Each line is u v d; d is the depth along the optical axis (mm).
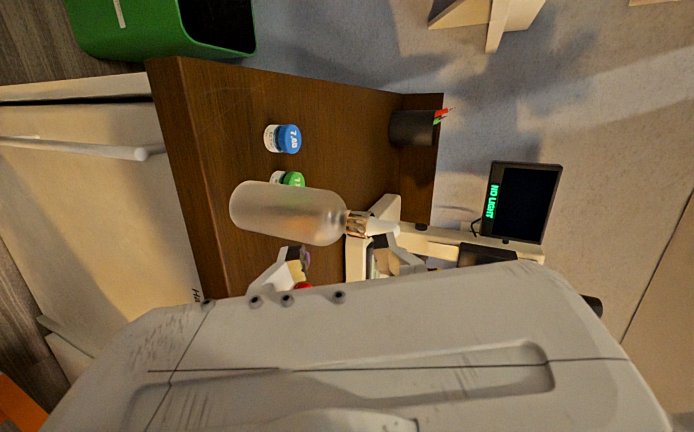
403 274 134
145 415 91
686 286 514
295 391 90
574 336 89
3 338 711
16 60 667
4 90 373
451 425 74
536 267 115
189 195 211
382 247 156
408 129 587
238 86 214
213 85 194
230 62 887
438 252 572
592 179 596
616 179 579
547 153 614
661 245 585
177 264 348
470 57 614
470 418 75
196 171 198
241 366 98
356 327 104
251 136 234
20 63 673
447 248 561
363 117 461
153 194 317
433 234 579
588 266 656
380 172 596
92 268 475
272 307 119
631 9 490
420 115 579
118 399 94
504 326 96
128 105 287
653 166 548
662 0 462
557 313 97
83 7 695
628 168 565
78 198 404
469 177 700
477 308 103
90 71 795
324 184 367
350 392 87
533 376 83
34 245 567
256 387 93
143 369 103
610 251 627
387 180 659
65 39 739
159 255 360
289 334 106
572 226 642
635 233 596
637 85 519
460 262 516
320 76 776
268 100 247
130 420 90
